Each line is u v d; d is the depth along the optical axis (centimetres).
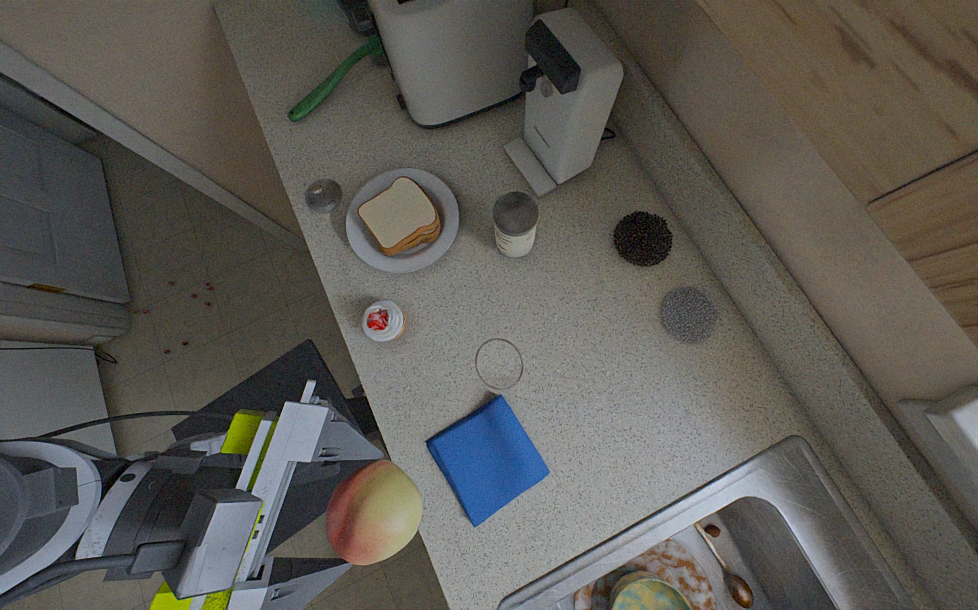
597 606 59.5
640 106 51.7
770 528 49.4
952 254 5.6
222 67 78.3
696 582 59.0
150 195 161.9
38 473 13.7
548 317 52.5
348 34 65.3
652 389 49.9
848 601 43.5
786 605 54.9
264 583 23.0
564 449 48.3
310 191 57.3
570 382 50.3
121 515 18.8
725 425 48.6
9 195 123.1
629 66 50.4
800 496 46.2
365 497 27.0
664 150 51.3
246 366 143.2
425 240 54.1
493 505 46.4
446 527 46.4
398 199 52.7
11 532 12.8
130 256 155.2
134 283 152.3
